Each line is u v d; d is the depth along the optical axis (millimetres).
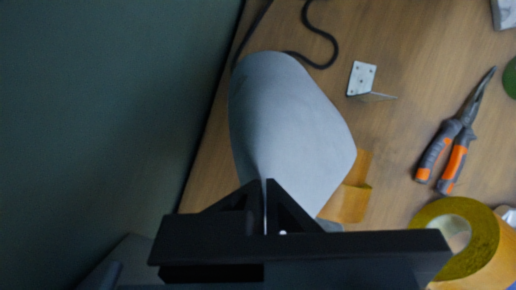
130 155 169
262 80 221
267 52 285
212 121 411
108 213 165
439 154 411
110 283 76
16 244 92
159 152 233
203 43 259
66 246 127
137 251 194
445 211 400
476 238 336
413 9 413
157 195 281
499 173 447
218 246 75
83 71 97
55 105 88
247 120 171
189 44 214
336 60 413
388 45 416
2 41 64
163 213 352
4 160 76
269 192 120
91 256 161
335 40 404
